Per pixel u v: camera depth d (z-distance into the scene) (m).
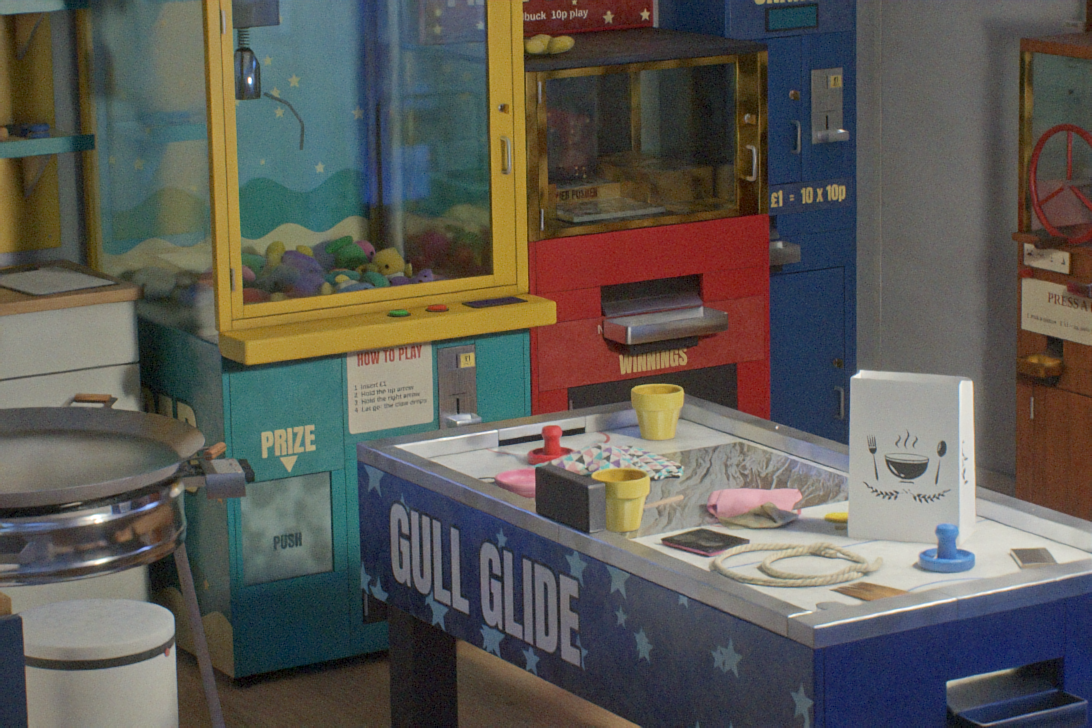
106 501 6.390
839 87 8.431
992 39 8.253
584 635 5.504
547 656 5.625
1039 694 5.152
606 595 5.424
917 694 5.024
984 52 8.287
